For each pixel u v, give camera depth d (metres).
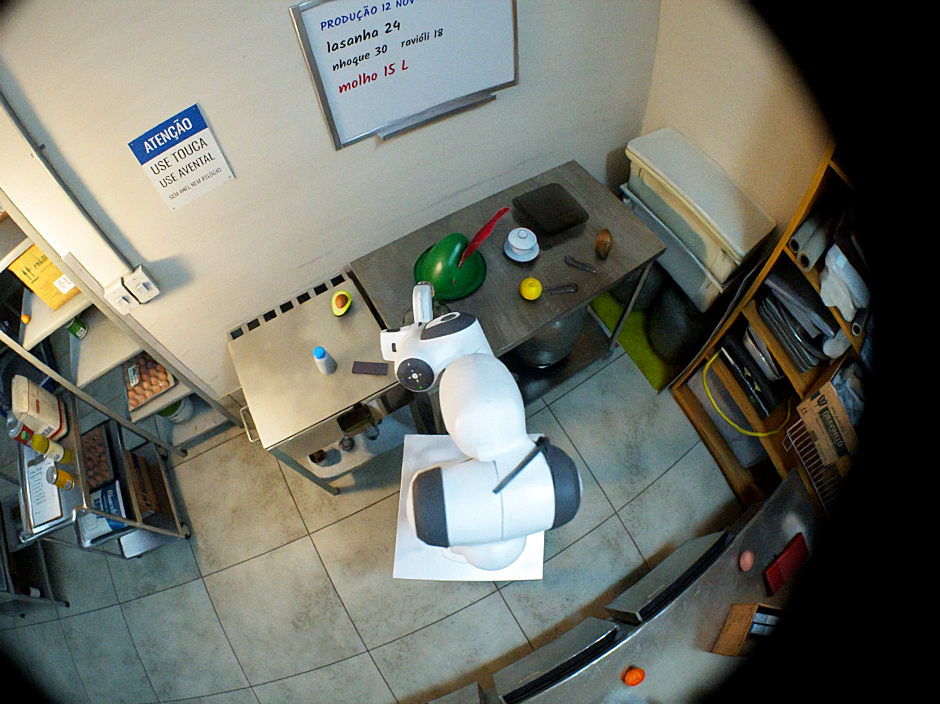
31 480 1.468
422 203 1.667
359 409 1.488
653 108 1.700
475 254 1.456
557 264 1.439
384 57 1.114
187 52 0.872
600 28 1.274
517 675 1.153
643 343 2.189
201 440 2.390
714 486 1.708
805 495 0.989
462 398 0.547
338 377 1.503
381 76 1.163
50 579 2.024
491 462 0.516
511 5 1.091
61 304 1.316
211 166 1.162
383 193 1.545
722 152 1.426
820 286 0.855
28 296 1.413
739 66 1.058
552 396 2.164
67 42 0.675
